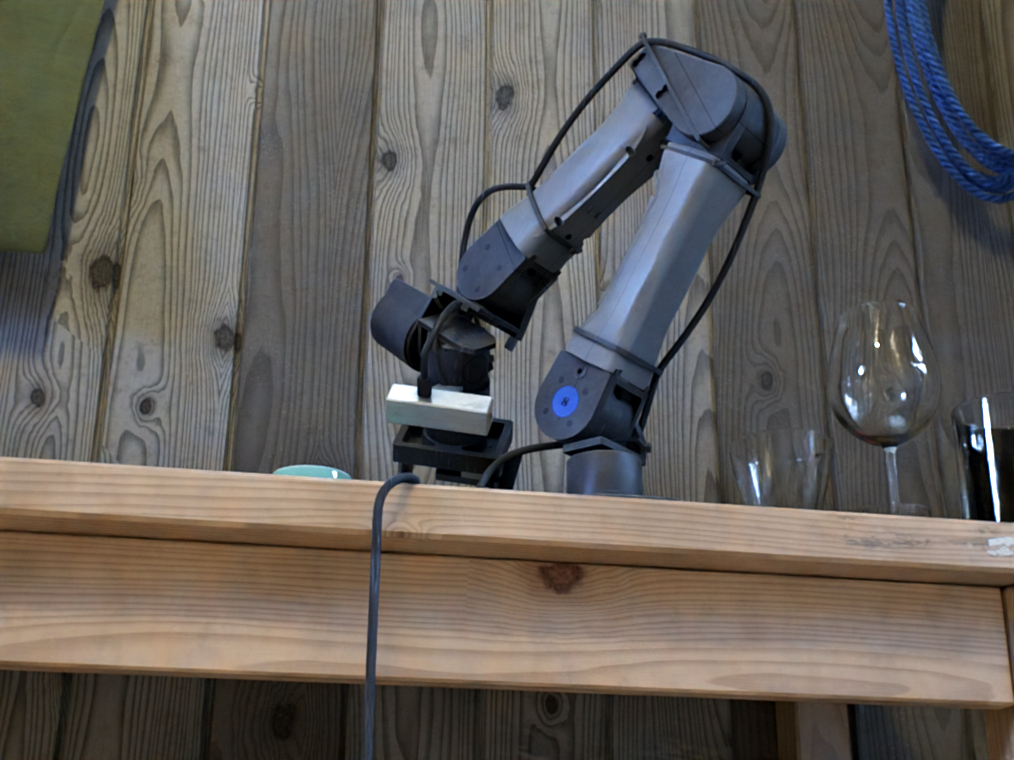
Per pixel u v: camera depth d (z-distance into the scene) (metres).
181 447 1.439
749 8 1.782
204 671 0.893
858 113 1.757
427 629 0.929
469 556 0.957
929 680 0.985
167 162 1.550
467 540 0.922
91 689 1.338
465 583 0.945
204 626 0.902
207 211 1.538
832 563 0.969
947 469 1.601
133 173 1.542
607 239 1.623
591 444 1.130
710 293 1.184
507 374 1.538
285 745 1.354
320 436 1.471
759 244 1.660
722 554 0.953
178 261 1.511
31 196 1.399
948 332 1.667
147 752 1.328
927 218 1.720
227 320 1.497
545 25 1.713
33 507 0.873
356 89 1.629
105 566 0.903
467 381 1.270
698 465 1.543
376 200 1.583
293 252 1.540
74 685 1.336
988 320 1.684
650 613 0.963
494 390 1.528
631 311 1.150
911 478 1.588
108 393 1.444
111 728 1.329
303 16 1.651
